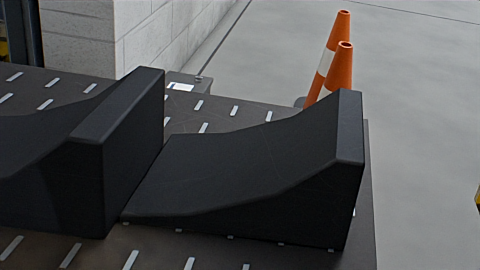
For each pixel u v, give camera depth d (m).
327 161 0.352
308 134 0.410
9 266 0.318
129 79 0.394
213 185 0.394
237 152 0.432
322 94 1.419
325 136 0.388
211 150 0.446
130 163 0.375
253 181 0.383
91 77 0.556
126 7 1.335
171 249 0.355
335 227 0.374
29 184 0.327
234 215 0.367
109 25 1.280
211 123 0.516
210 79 1.788
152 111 0.406
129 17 1.368
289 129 0.445
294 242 0.380
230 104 0.560
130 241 0.355
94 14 1.266
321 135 0.393
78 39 1.297
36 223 0.342
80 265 0.328
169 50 1.788
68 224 0.343
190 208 0.372
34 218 0.340
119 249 0.346
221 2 2.529
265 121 0.541
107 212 0.345
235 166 0.411
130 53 1.421
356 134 0.383
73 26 1.280
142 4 1.447
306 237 0.378
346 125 0.393
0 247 0.329
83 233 0.346
